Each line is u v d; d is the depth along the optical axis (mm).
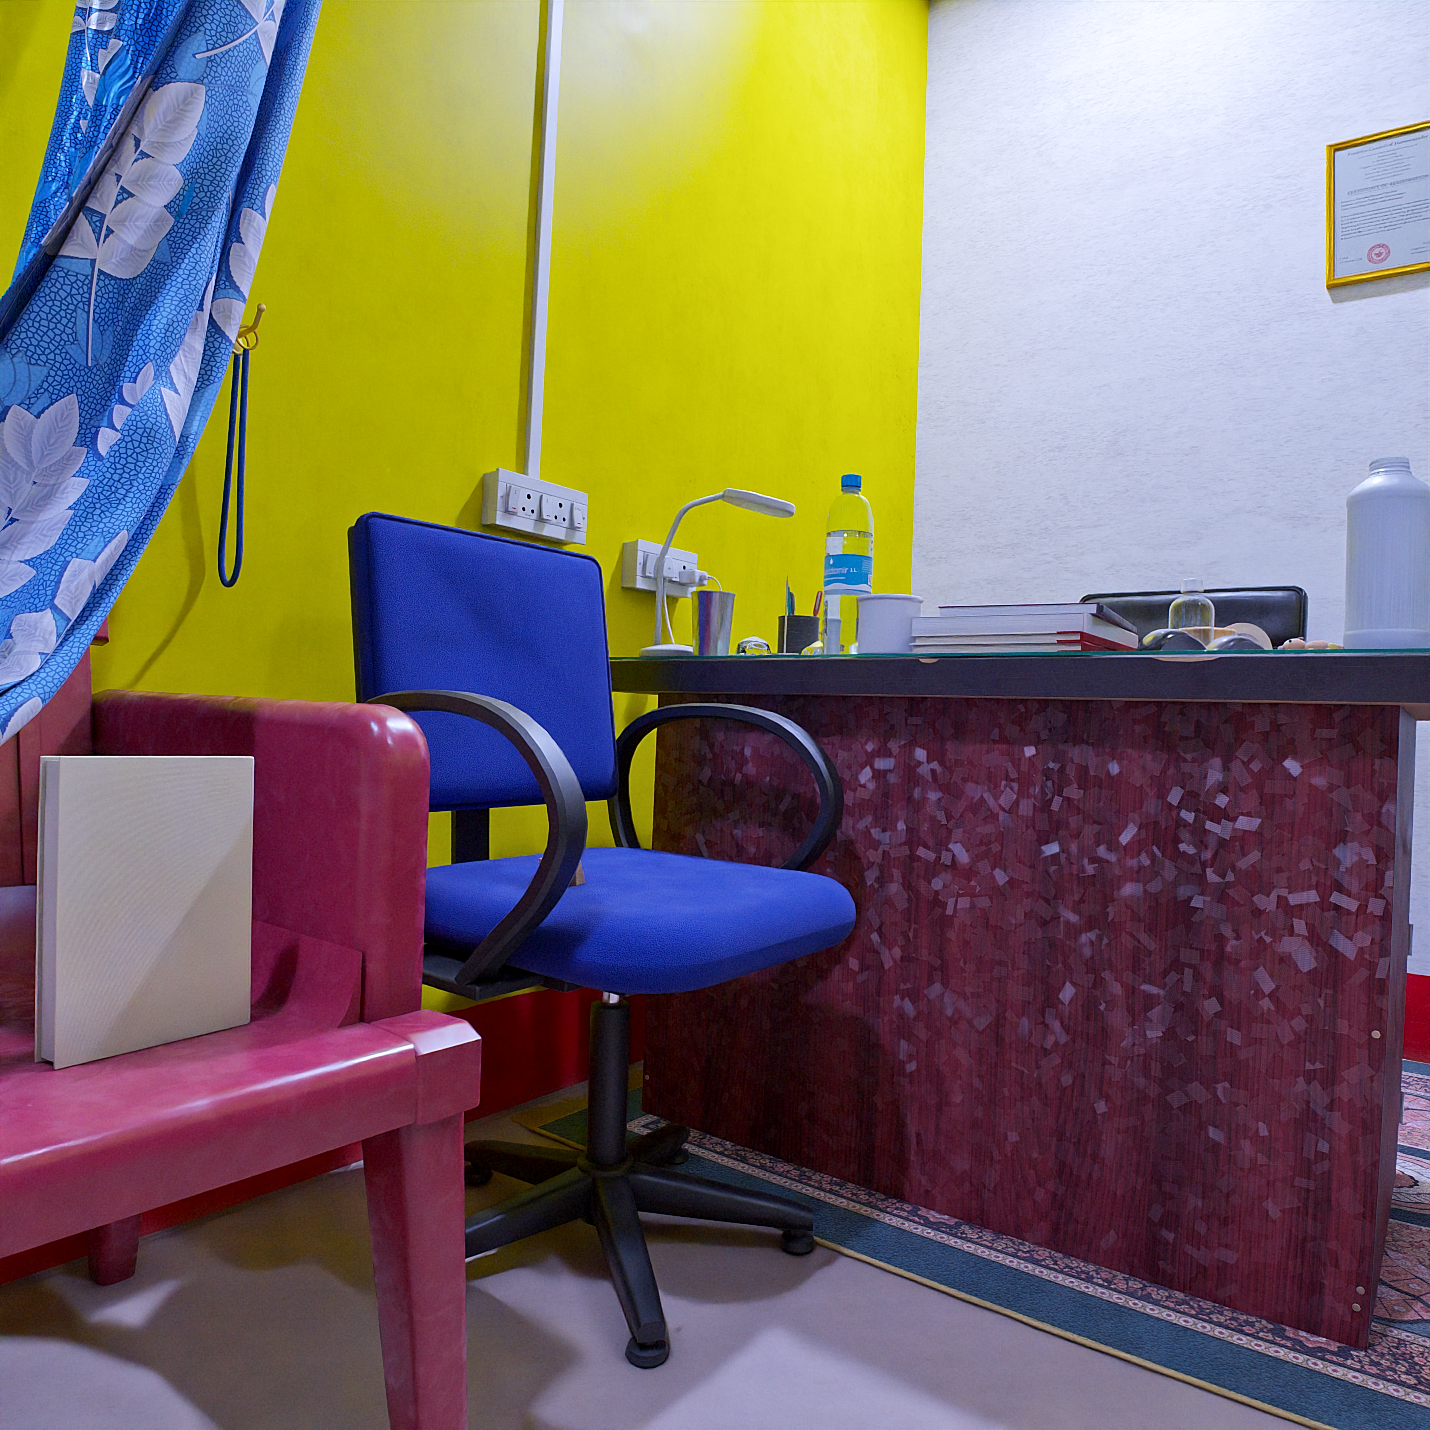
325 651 1380
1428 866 2063
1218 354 2343
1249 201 2309
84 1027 638
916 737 1388
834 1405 951
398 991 767
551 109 1668
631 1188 1229
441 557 1308
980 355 2704
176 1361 965
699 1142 1548
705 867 1241
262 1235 1216
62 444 748
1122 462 2471
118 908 659
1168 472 2404
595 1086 1232
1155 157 2440
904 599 1425
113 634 1159
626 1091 1245
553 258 1700
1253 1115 1119
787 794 1512
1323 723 1093
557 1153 1297
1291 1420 936
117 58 794
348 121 1381
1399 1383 987
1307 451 2225
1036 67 2630
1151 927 1194
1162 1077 1180
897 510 2731
